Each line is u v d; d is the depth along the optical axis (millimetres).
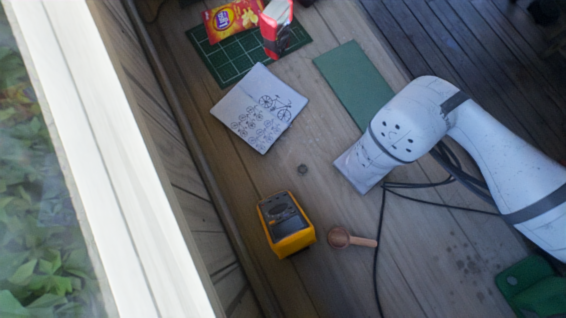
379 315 624
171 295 277
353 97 748
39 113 1081
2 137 875
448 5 1949
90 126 322
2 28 1127
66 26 356
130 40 596
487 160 378
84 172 308
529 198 333
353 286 639
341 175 705
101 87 335
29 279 678
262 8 785
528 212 334
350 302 630
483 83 1796
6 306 572
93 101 330
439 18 1921
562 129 1721
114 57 368
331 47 801
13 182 814
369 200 690
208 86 764
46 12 360
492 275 649
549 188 323
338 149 723
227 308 360
